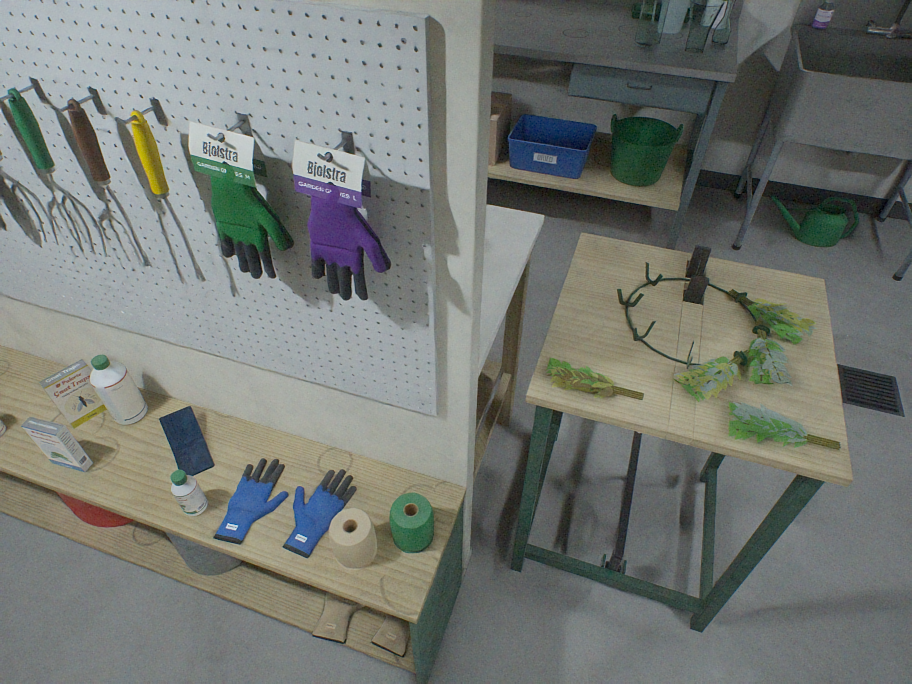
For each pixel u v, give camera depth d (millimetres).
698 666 1688
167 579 1860
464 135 850
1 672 1674
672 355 1329
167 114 984
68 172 1166
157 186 1012
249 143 892
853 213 2989
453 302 1080
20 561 1900
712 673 1675
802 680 1663
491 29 782
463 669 1681
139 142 960
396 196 942
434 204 948
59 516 1880
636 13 2851
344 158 854
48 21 937
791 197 3383
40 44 974
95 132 1016
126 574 1871
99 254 1318
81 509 1782
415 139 863
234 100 921
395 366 1237
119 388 1541
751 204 2891
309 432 1576
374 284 1093
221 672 1675
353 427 1486
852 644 1730
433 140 872
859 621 1775
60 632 1749
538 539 1955
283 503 1464
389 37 774
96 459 1552
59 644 1726
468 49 767
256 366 1444
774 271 1540
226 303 1284
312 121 900
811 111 2509
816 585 1851
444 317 1114
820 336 1372
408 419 1382
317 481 1507
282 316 1250
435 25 761
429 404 1287
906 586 1849
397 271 1052
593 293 1478
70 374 1536
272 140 949
